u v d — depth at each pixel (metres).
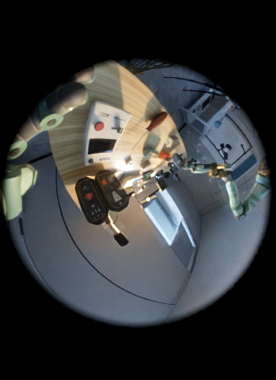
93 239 0.335
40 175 0.210
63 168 0.090
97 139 0.082
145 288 0.221
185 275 0.400
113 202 0.173
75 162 0.106
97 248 0.316
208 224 1.207
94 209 0.145
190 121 0.816
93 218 0.136
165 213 1.148
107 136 0.089
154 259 0.441
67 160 0.086
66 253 0.173
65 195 0.345
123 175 0.312
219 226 0.800
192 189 1.831
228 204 0.875
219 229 0.744
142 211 0.652
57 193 0.306
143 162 0.325
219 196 1.158
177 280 0.329
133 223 0.547
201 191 1.617
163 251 0.525
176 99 0.365
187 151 1.520
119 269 0.288
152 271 0.359
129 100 0.050
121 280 0.231
